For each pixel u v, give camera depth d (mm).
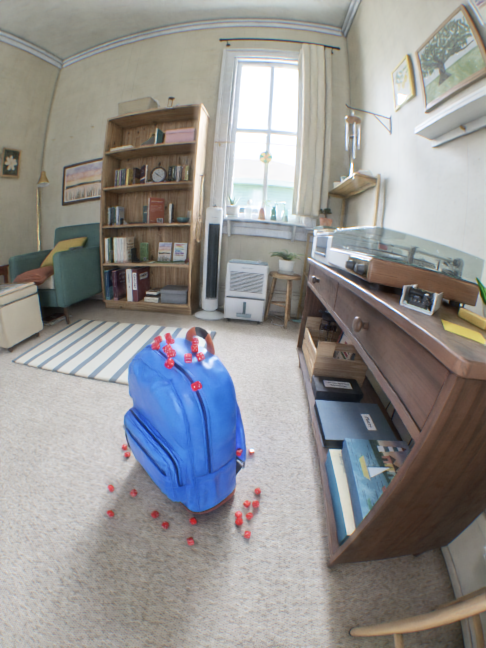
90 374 1224
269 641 303
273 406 1132
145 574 441
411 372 319
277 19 1132
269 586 439
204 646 288
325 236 976
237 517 622
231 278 1992
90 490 640
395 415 969
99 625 285
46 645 178
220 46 1396
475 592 189
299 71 1400
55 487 613
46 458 707
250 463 824
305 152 1681
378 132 1129
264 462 831
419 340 288
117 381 1195
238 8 1005
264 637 313
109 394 1107
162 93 1678
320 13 925
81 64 1459
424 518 324
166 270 2369
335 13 870
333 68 1382
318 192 1796
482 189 452
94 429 888
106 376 1225
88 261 1960
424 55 410
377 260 482
